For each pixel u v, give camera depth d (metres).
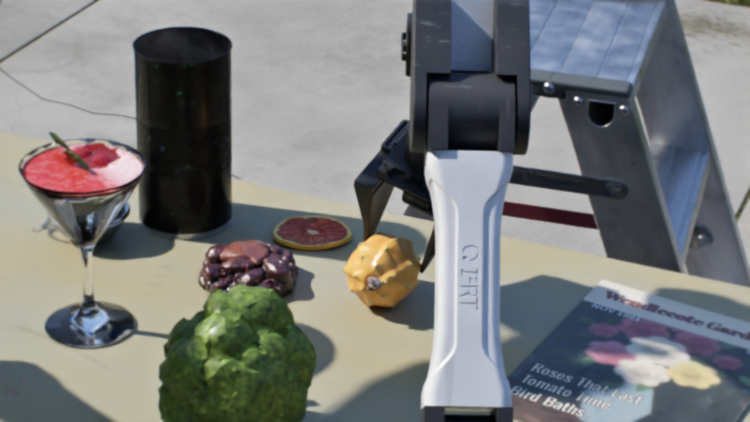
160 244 1.902
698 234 2.748
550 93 2.287
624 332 1.762
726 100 4.212
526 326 1.775
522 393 1.659
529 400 1.649
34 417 1.607
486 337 1.362
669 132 2.695
